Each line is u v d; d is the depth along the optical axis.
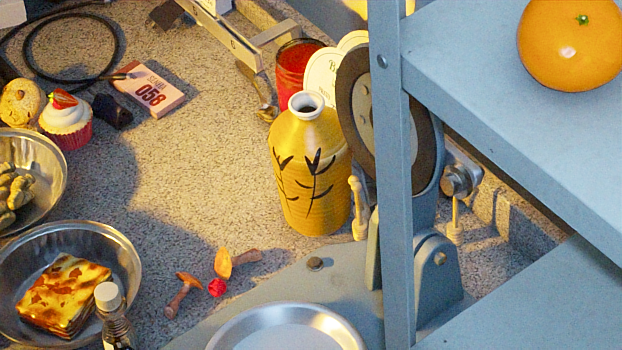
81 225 1.728
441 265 1.598
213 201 1.806
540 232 1.685
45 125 1.837
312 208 1.715
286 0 2.114
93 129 1.888
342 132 1.670
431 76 0.894
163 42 1.997
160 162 1.849
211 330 1.648
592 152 0.852
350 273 1.702
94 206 1.800
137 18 2.030
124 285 1.714
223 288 1.699
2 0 1.996
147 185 1.823
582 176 0.839
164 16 1.985
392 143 0.974
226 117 1.901
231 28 1.845
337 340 1.637
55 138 1.840
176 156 1.856
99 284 1.545
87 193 1.815
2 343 1.663
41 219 1.732
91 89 1.937
